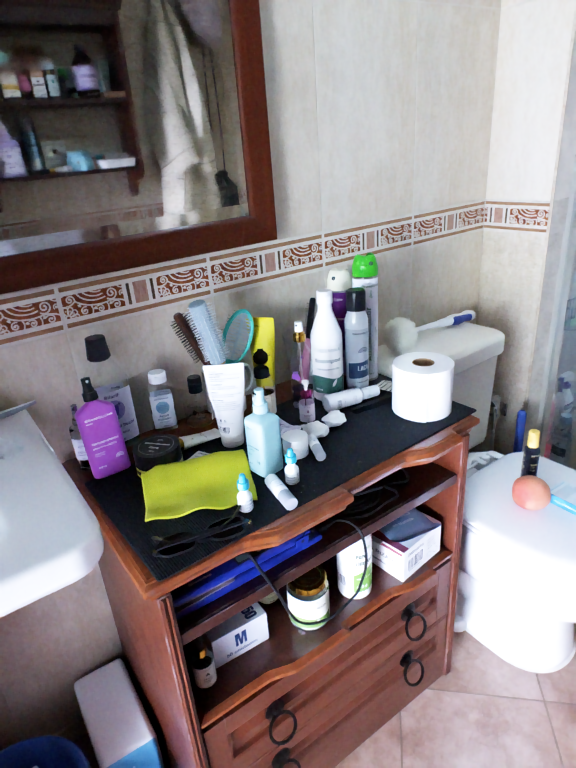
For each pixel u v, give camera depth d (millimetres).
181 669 781
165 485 867
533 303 1485
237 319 1153
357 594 969
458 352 1306
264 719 946
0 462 777
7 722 1127
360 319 1065
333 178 1187
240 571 830
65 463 998
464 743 1168
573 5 1194
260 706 925
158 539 754
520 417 1523
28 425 880
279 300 1202
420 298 1476
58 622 1125
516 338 1561
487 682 1291
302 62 1060
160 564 723
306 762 1068
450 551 1153
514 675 1302
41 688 1150
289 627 1002
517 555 1123
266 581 851
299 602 962
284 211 1140
